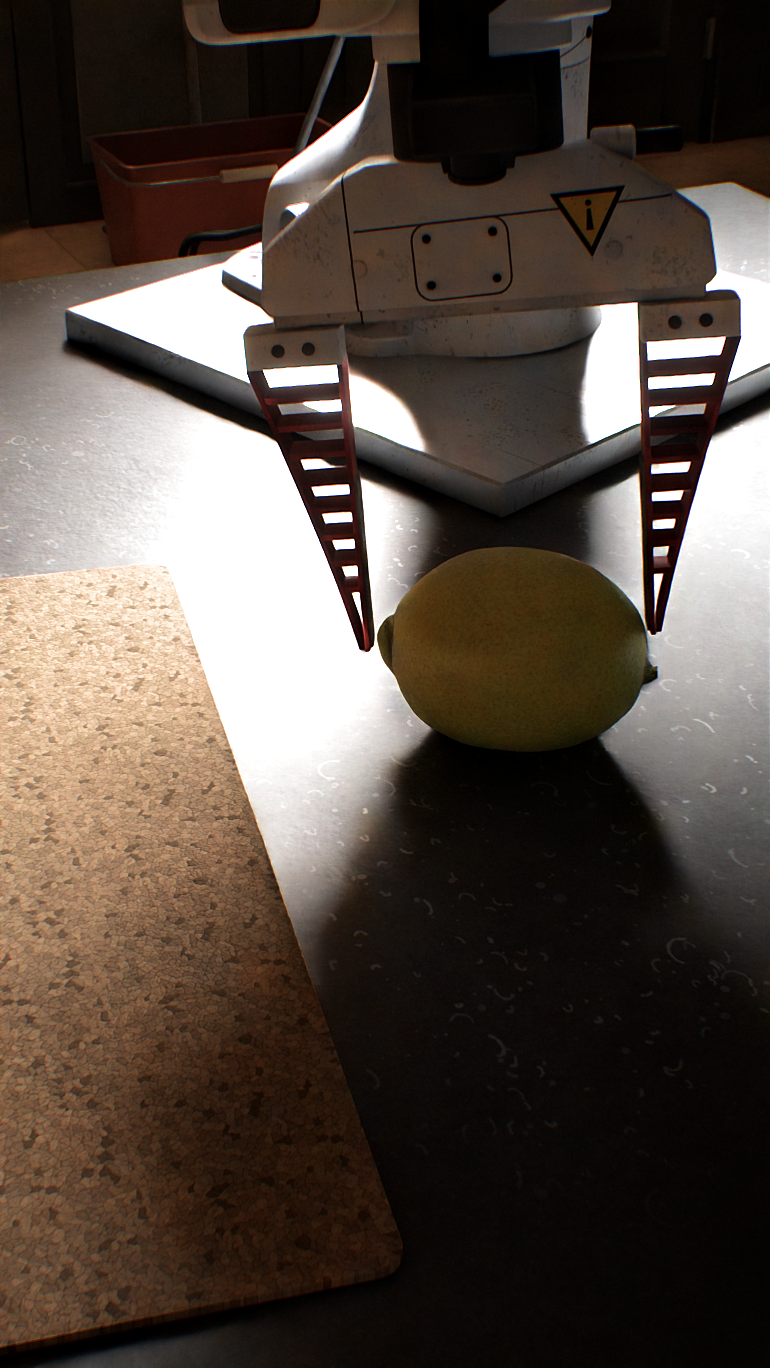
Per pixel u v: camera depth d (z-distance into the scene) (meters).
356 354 0.941
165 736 0.654
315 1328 0.437
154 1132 0.487
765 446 0.893
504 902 0.580
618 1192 0.475
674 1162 0.485
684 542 0.801
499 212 0.574
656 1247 0.460
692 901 0.581
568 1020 0.532
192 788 0.626
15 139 3.609
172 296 1.016
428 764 0.647
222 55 3.724
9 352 0.986
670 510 0.620
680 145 0.575
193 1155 0.480
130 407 0.923
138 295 1.016
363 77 3.884
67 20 3.558
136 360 0.966
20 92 3.570
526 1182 0.478
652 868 0.596
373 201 0.574
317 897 0.580
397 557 0.785
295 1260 0.450
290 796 0.629
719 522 0.819
